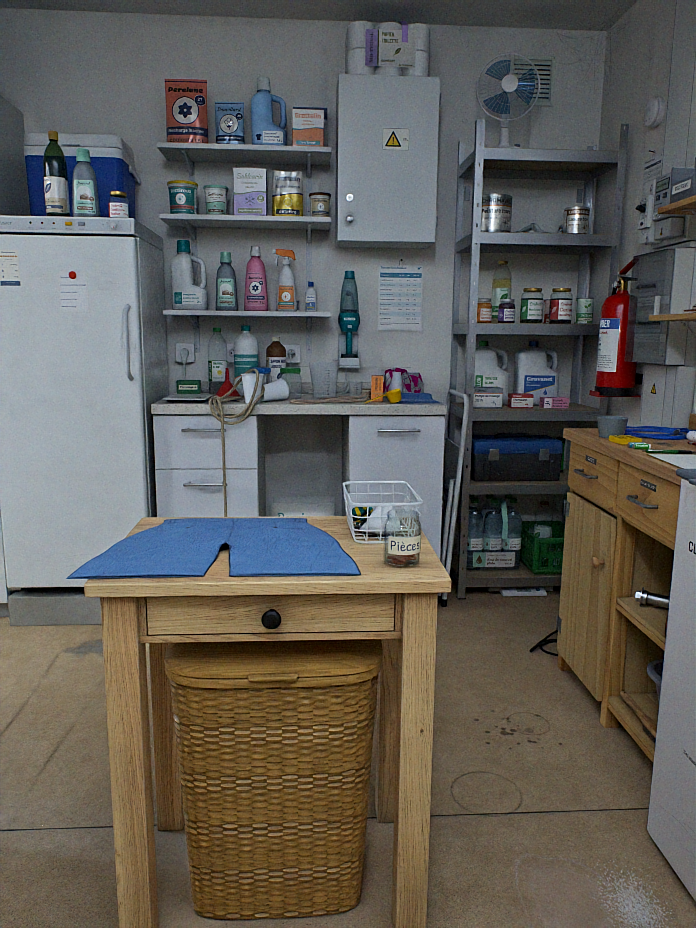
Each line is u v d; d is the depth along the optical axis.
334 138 3.100
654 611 1.947
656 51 2.656
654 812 1.621
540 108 3.132
